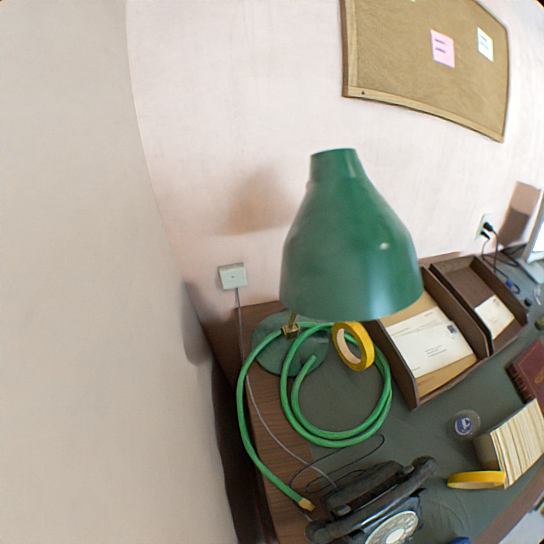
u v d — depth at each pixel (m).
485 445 0.204
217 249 0.467
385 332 0.420
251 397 0.393
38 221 0.098
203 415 0.402
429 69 0.257
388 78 0.277
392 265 0.142
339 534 0.135
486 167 0.437
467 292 0.545
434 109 0.313
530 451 0.127
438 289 0.519
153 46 0.199
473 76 0.250
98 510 0.065
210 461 0.338
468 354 0.388
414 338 0.451
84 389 0.118
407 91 0.294
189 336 0.459
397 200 0.471
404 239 0.149
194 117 0.296
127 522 0.080
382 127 0.353
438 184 0.457
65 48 0.073
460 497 0.166
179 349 0.374
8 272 0.071
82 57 0.102
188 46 0.215
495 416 0.262
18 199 0.077
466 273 0.610
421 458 0.206
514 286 0.539
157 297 0.322
